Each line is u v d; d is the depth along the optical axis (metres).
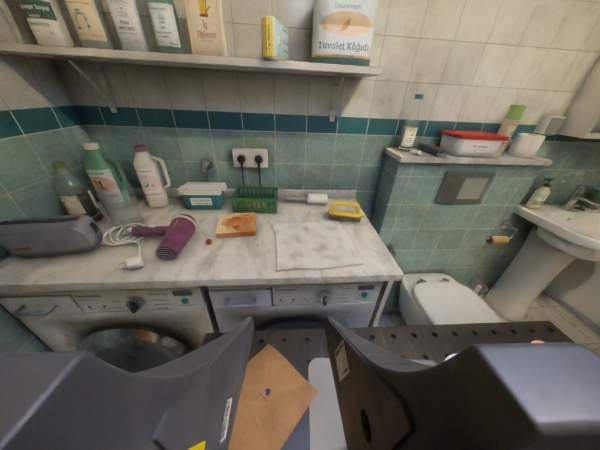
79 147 0.939
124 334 0.746
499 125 1.105
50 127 0.823
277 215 0.990
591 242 1.052
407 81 0.969
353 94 0.979
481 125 1.098
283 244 0.798
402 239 1.241
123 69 0.868
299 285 0.731
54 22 0.685
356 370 0.080
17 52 0.661
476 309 1.119
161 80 0.897
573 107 1.063
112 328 0.752
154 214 0.948
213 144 1.045
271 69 0.777
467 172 1.034
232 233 0.822
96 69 0.858
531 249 1.440
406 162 0.996
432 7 0.842
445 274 1.406
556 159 1.233
